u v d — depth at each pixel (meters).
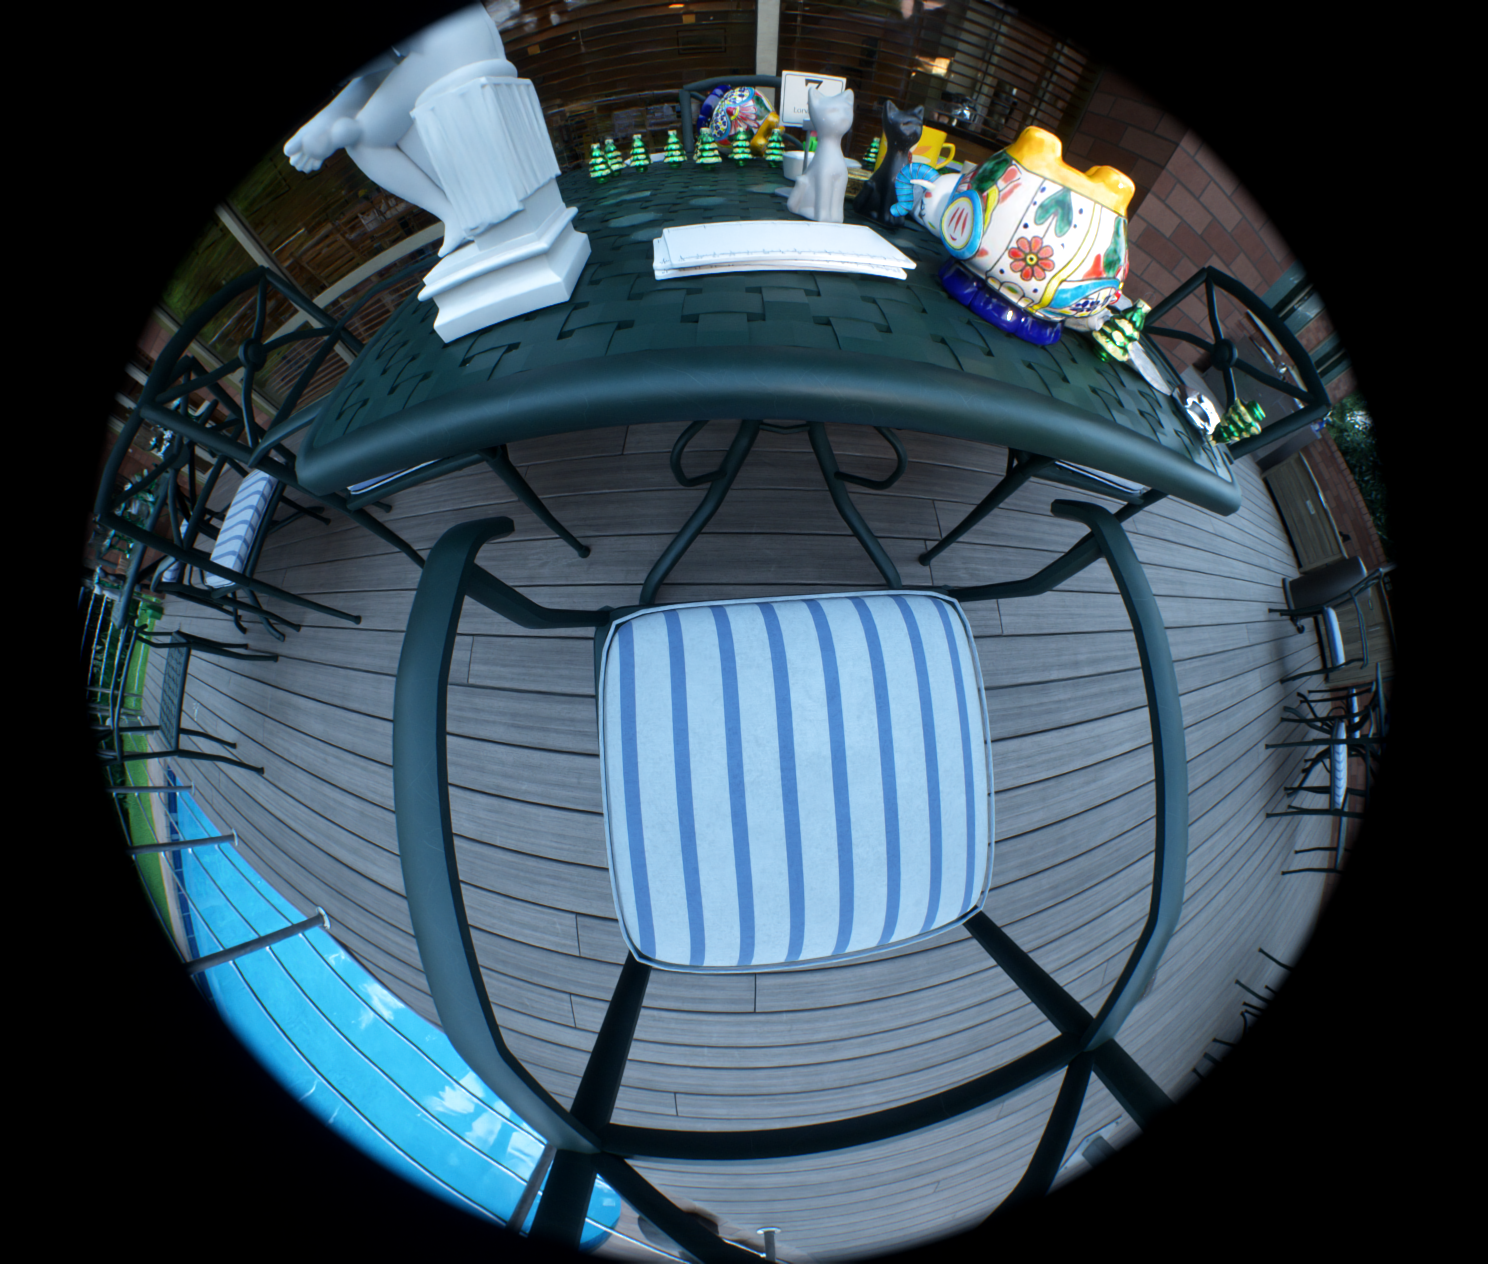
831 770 0.315
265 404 0.987
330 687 0.763
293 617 0.831
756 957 0.262
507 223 0.096
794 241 0.150
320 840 0.601
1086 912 0.574
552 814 0.705
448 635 0.170
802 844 0.294
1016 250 0.097
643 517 0.919
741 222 0.161
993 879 0.646
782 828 0.299
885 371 0.126
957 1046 0.474
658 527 0.910
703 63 2.529
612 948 0.609
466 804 0.698
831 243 0.151
